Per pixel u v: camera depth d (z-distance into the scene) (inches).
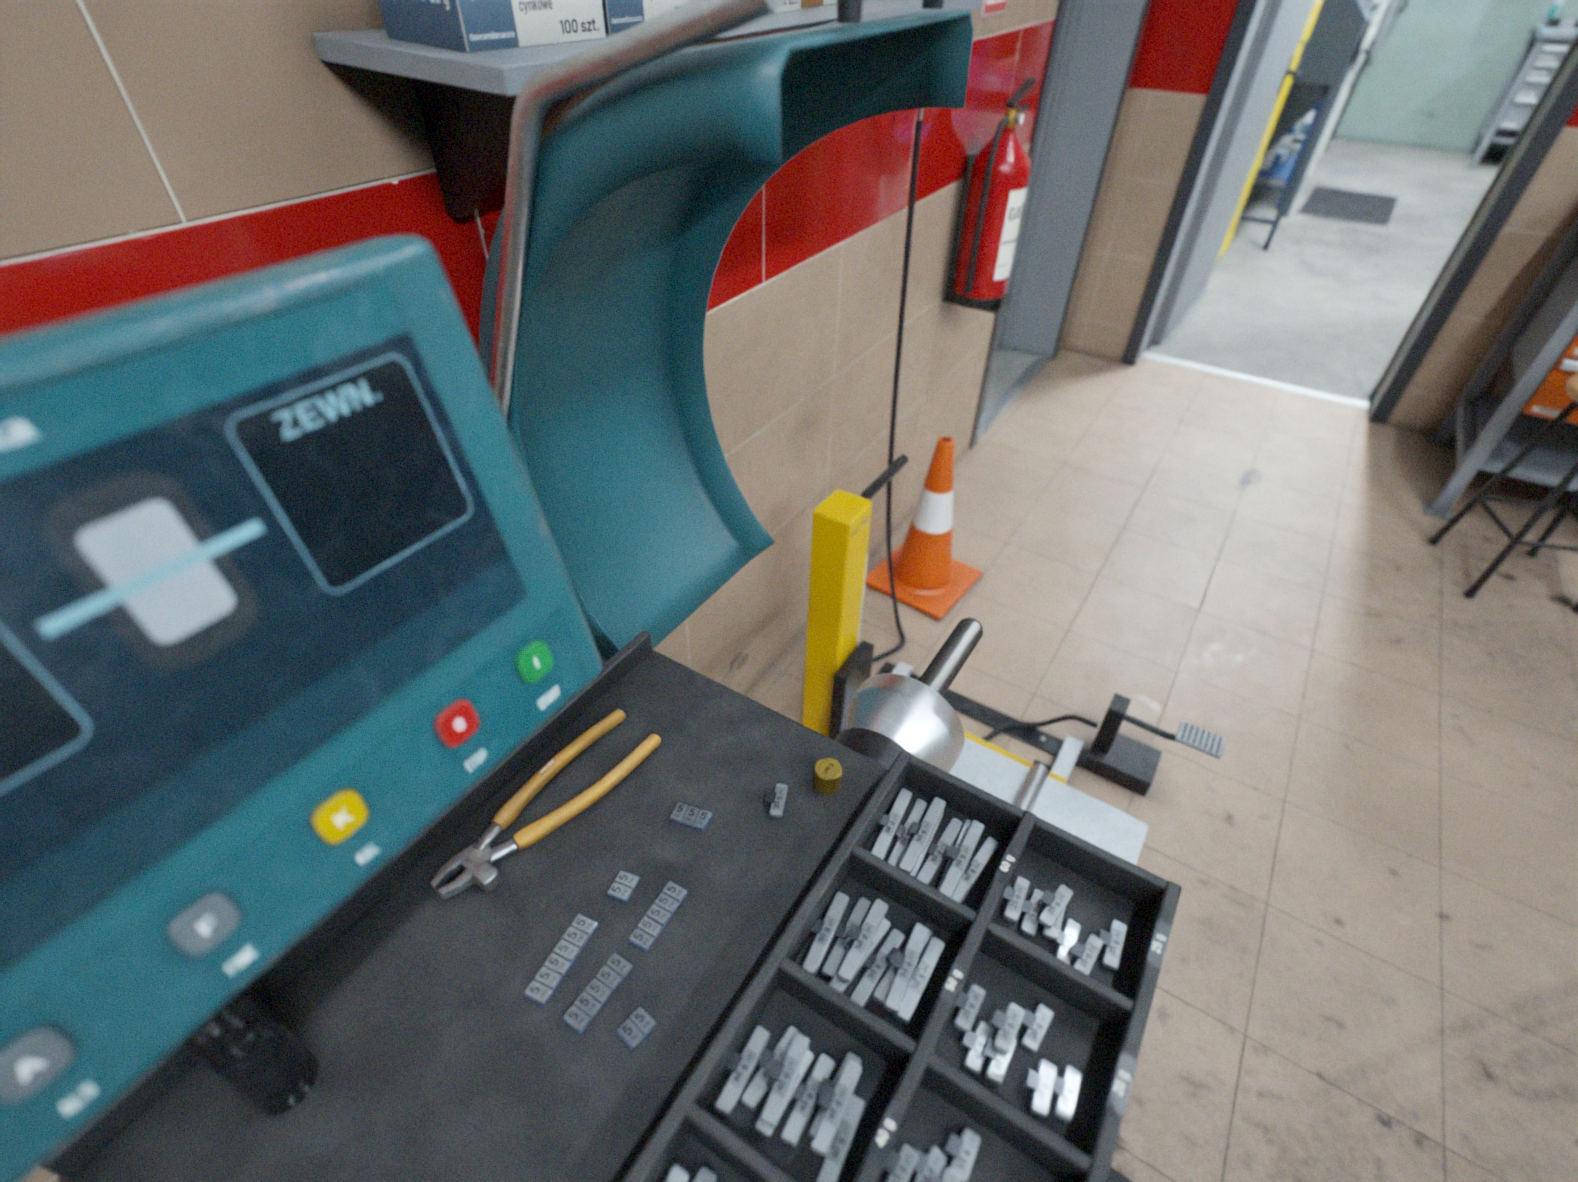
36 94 23.49
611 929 26.50
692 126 22.22
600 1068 23.39
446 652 17.94
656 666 35.69
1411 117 285.81
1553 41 243.25
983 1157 22.01
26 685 12.23
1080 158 128.57
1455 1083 57.38
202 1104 22.61
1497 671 88.69
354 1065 23.36
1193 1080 56.77
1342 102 261.65
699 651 70.56
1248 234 208.90
